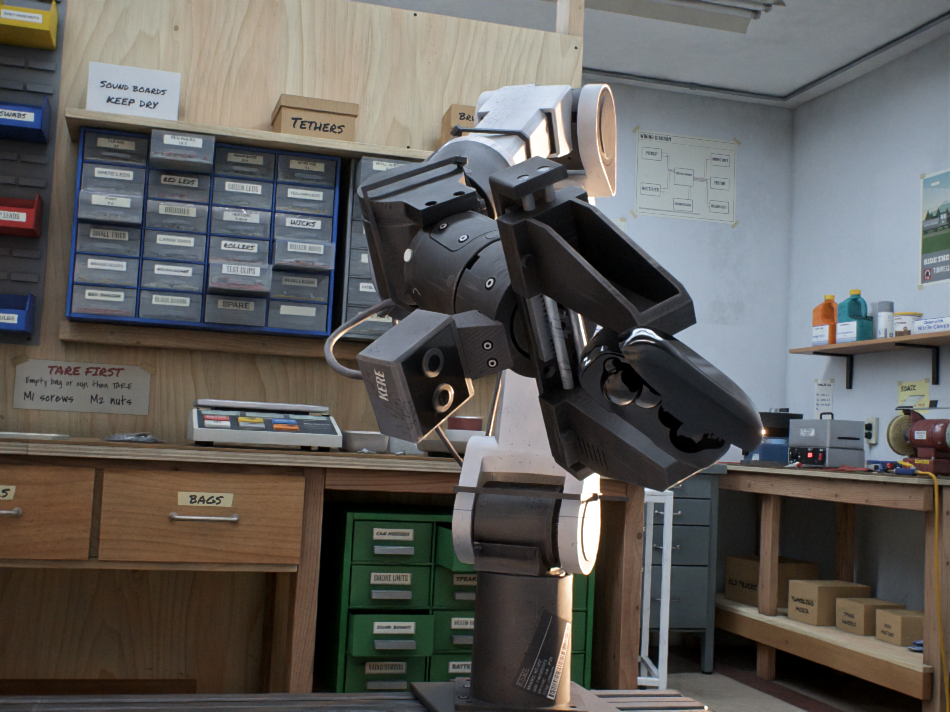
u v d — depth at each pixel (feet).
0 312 7.011
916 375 15.814
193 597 7.683
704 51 16.853
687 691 14.740
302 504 6.320
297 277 7.527
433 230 1.836
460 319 1.650
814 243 18.508
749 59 17.097
